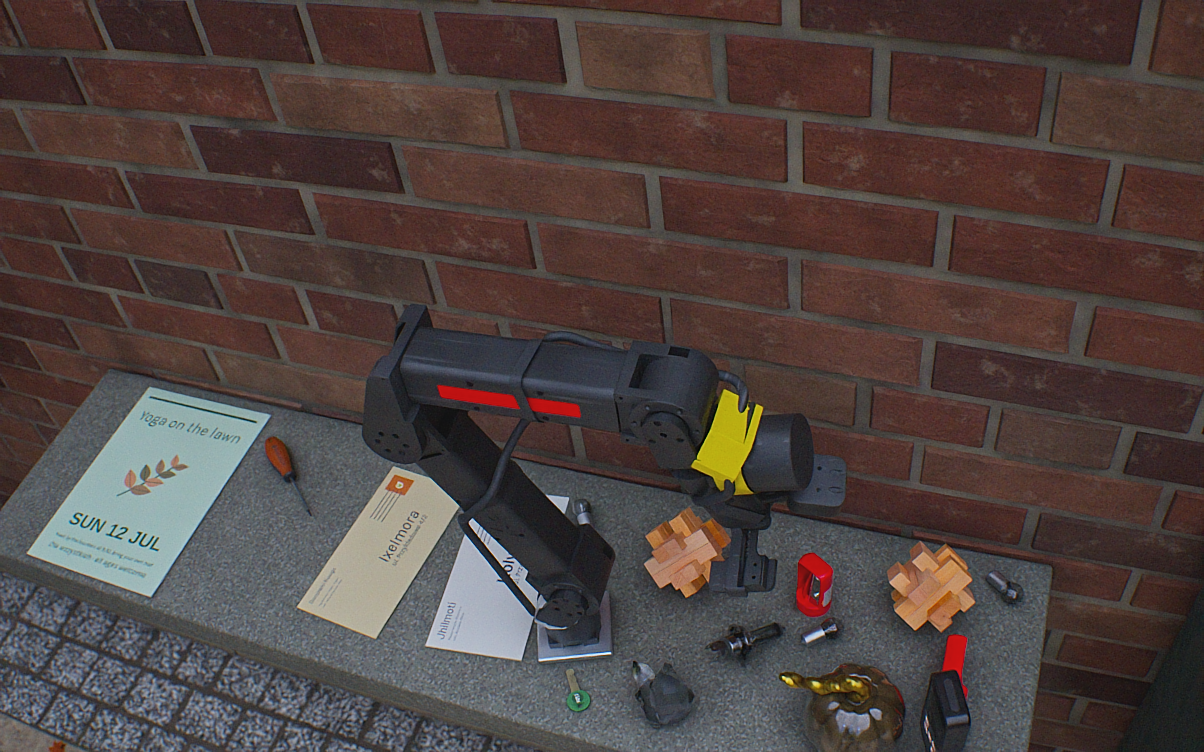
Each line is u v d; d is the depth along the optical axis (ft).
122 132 4.044
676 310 3.753
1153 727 4.055
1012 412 3.570
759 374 3.838
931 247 3.215
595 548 3.755
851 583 4.081
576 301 3.881
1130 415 3.396
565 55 3.180
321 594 4.288
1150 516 3.684
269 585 4.352
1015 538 4.001
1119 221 2.928
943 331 3.421
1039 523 3.901
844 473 3.181
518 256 3.815
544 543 3.578
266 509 4.618
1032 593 3.954
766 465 2.968
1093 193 2.894
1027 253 3.109
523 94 3.320
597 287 3.815
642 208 3.484
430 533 4.437
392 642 4.122
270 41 3.484
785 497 3.197
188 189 4.151
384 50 3.364
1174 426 3.364
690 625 4.041
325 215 3.996
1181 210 2.832
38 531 4.656
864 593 4.046
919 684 3.771
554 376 3.006
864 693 3.417
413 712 7.124
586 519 4.348
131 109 3.957
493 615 4.148
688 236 3.518
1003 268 3.175
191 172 4.097
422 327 3.190
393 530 4.465
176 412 5.043
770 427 2.990
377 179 3.775
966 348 3.446
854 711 3.447
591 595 3.674
